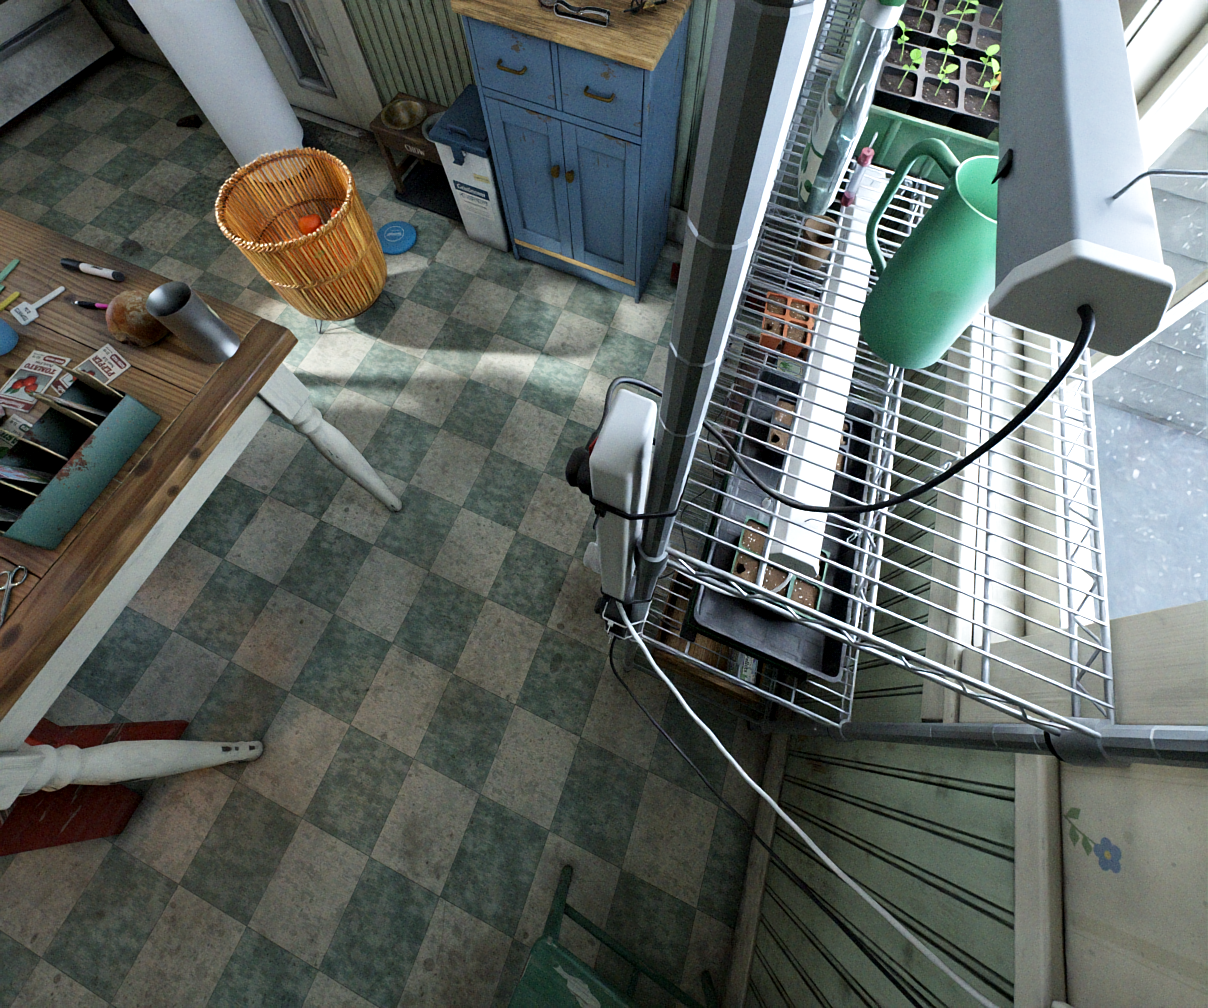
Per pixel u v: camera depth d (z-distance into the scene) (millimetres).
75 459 712
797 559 656
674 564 437
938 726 553
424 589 1467
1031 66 334
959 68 616
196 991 1090
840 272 879
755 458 970
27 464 731
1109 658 388
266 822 1220
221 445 913
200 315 798
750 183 123
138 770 934
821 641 832
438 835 1223
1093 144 276
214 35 1714
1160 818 387
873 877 714
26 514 675
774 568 827
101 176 2126
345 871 1187
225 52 1759
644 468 317
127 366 849
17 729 735
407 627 1421
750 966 1032
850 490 941
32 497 746
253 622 1409
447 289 1946
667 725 1344
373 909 1160
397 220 2090
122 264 944
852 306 844
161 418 813
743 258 146
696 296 158
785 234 570
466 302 1923
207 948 1120
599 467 265
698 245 143
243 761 1270
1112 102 294
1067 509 475
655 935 1161
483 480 1618
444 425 1696
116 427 752
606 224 1709
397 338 1839
